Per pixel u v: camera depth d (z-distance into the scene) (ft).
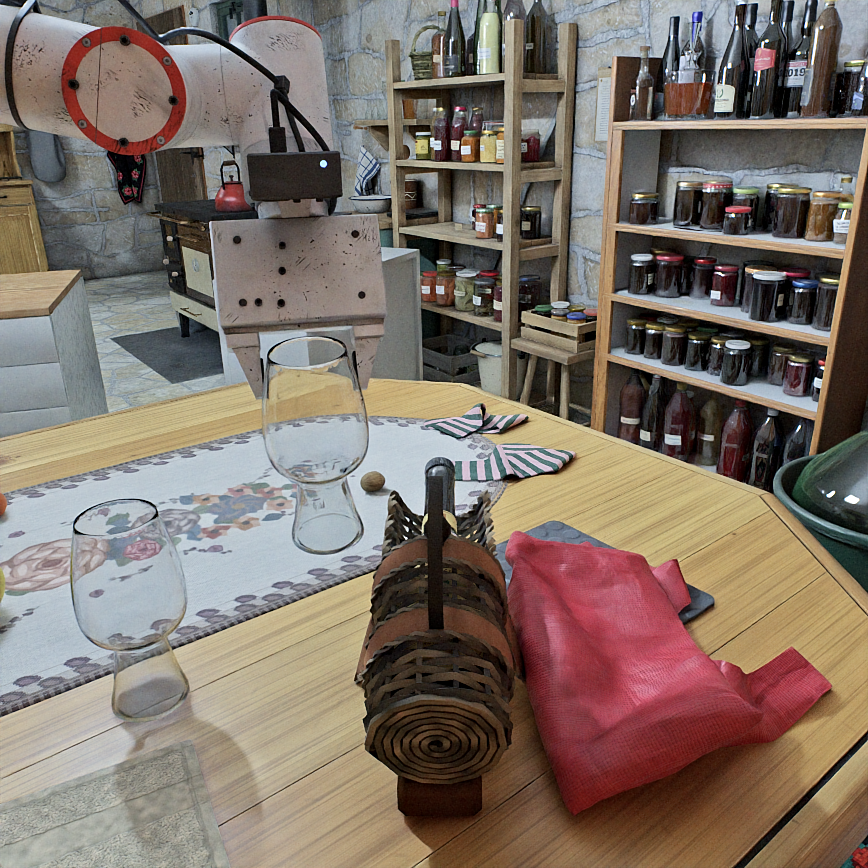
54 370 6.885
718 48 7.736
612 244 8.363
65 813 1.837
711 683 1.860
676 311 7.903
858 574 5.742
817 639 2.399
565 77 9.138
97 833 1.783
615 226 8.270
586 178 9.488
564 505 3.260
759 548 2.905
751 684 2.097
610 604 2.398
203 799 1.866
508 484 3.458
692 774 1.921
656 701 1.900
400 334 9.707
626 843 1.744
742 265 8.087
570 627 2.170
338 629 2.501
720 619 2.504
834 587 2.657
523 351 9.535
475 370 11.525
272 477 3.569
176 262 14.773
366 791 1.895
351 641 2.442
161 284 21.111
